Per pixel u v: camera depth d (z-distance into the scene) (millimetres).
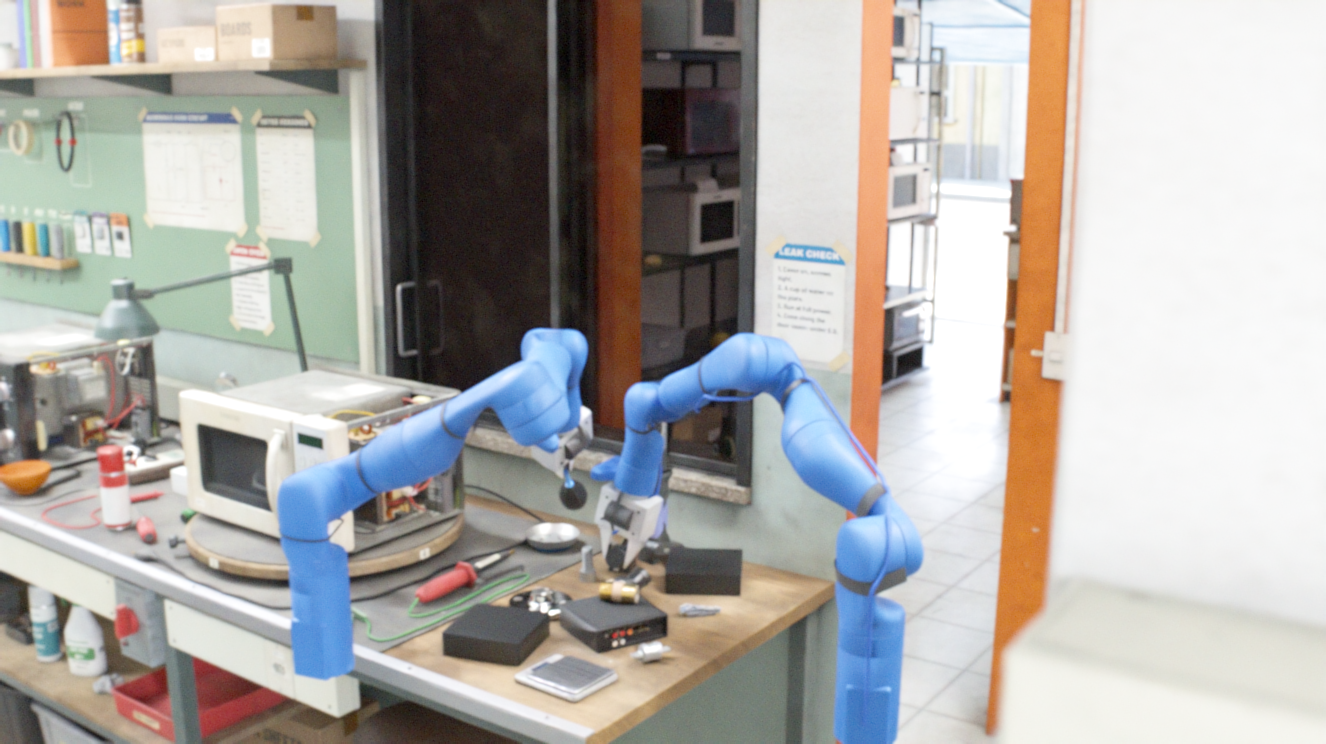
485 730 2480
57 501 2908
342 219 3079
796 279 2438
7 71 3346
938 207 8869
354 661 2135
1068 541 554
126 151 3533
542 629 2225
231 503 2589
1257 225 487
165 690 2916
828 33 2312
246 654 2380
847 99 2315
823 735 2588
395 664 2132
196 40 2945
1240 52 479
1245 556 512
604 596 2293
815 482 1962
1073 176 3329
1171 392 518
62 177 3742
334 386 2735
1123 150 511
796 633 2502
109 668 3033
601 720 1965
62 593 2741
